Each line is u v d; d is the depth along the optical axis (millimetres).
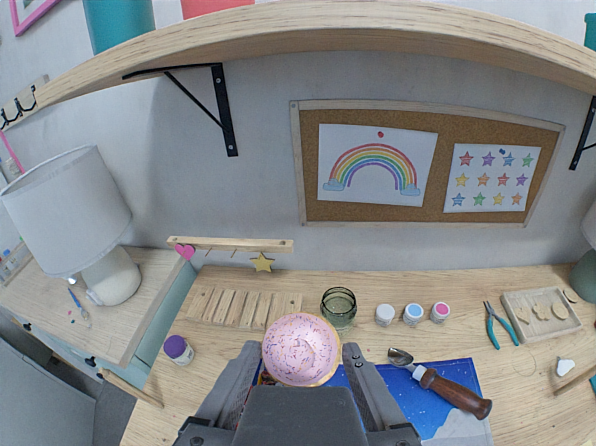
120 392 891
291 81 359
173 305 539
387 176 432
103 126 420
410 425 74
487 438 242
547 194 410
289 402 57
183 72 355
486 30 107
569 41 91
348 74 344
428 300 488
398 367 376
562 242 481
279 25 124
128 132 428
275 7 117
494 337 376
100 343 366
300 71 348
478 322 423
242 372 122
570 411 220
